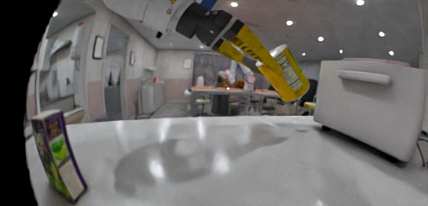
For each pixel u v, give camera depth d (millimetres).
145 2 98
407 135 129
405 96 128
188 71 5171
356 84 213
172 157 139
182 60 4897
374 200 91
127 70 2099
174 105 4771
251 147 190
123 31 1447
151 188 88
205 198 94
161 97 4281
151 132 192
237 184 115
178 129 221
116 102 2113
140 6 100
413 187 92
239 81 2140
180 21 146
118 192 69
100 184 65
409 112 124
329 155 185
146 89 2864
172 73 4883
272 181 124
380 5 762
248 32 157
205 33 177
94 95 1045
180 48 4517
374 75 162
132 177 91
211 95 5402
